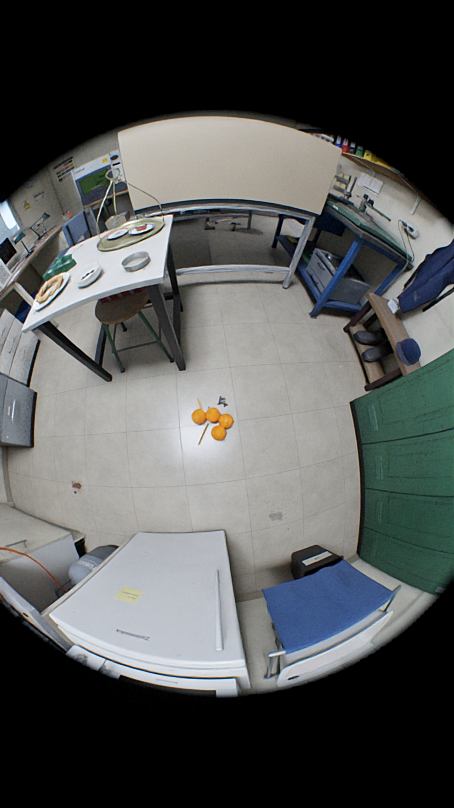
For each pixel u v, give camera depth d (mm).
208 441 1009
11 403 726
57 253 978
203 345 1153
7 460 875
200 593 345
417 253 348
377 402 784
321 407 1071
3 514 464
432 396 402
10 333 732
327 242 1230
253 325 1203
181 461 978
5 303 744
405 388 570
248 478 963
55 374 1091
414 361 652
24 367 963
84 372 1096
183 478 955
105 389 1068
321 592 340
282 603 350
